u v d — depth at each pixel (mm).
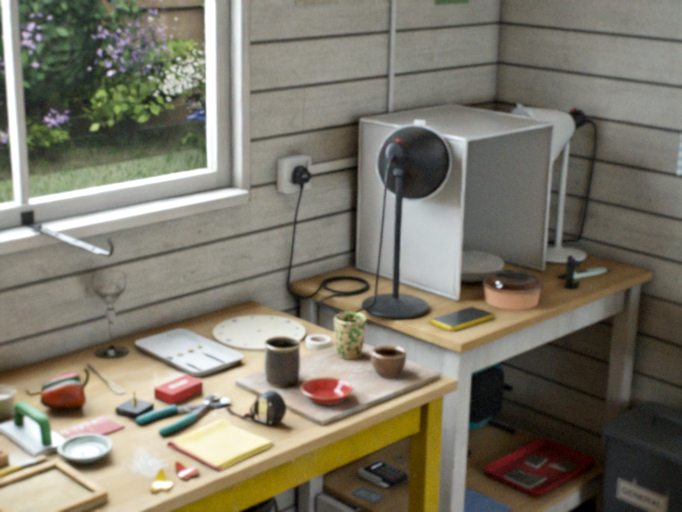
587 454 3462
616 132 3171
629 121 3134
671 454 2899
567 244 3365
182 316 2765
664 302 3165
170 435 2155
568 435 3501
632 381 3292
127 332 2657
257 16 2722
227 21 2709
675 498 2933
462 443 2720
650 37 3043
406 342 2771
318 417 2218
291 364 2337
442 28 3213
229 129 2789
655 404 3201
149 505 1901
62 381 2229
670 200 3090
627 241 3213
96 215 2542
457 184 2801
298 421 2226
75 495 1910
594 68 3182
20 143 2397
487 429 3532
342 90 2982
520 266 3175
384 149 2749
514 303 2820
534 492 3105
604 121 3192
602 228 3265
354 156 3062
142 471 2014
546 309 2832
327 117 2965
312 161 2962
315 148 2959
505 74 3409
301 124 2904
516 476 3216
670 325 3165
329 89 2947
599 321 3340
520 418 3628
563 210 3239
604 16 3127
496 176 3180
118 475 1999
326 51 2910
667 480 2939
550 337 2923
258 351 2575
